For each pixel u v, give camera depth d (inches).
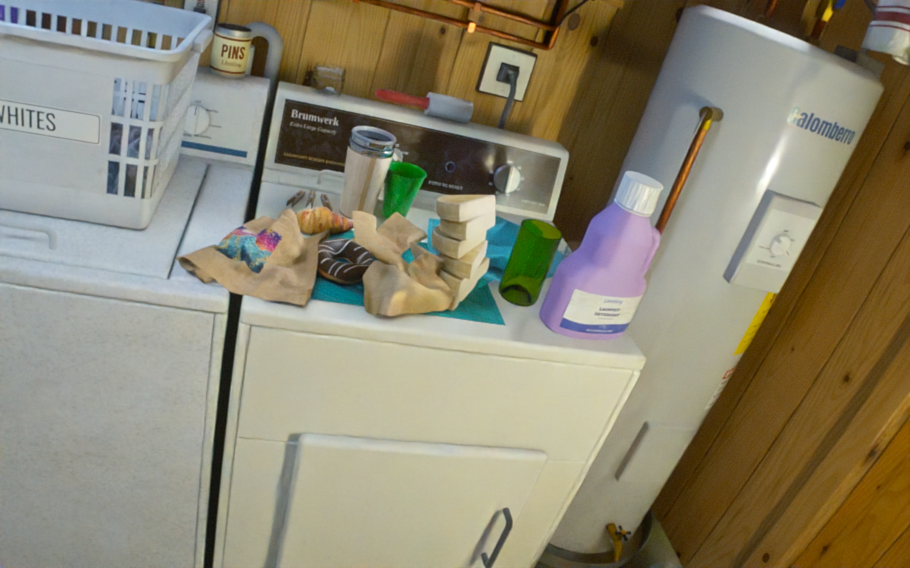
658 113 56.44
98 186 37.23
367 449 42.22
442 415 43.41
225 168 51.81
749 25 48.64
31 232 35.83
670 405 62.24
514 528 51.58
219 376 39.31
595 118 68.83
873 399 55.08
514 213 61.23
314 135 54.29
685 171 51.86
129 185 38.85
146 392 38.68
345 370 39.86
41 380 36.68
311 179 53.95
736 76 49.59
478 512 47.85
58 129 34.73
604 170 72.34
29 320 34.51
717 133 51.60
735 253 54.25
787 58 47.22
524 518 51.14
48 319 34.74
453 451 44.10
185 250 39.55
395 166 52.14
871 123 59.66
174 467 42.26
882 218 57.41
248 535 46.01
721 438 74.50
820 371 62.32
